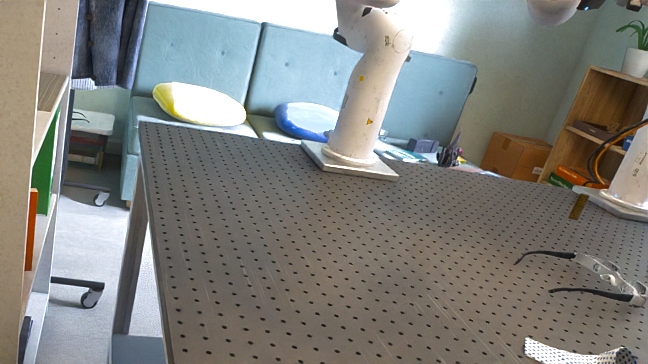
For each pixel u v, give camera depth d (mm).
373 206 1133
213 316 692
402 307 790
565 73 3532
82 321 2034
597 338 807
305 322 715
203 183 1083
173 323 666
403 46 1202
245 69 3219
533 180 3408
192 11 3080
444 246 1013
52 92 1466
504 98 3592
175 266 785
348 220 1043
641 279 1043
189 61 3187
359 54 3206
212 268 797
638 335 837
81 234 2611
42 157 1593
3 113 927
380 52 1208
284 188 1135
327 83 3271
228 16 3110
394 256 937
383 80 1236
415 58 3226
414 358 684
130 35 1862
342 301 777
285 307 738
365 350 682
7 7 855
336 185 1208
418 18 3356
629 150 1418
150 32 3110
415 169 1430
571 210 1362
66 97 1691
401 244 987
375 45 1207
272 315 716
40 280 1962
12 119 932
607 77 2990
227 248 859
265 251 872
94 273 2333
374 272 872
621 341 811
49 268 1943
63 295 2157
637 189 1404
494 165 3531
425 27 3381
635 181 1402
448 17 3359
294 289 784
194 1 3270
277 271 827
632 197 1415
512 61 3488
